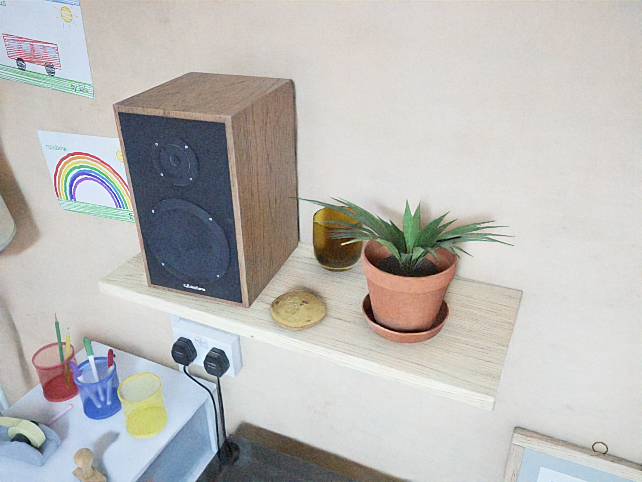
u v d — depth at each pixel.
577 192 0.729
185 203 0.735
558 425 0.909
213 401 1.206
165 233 0.775
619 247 0.738
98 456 1.060
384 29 0.739
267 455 1.297
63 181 1.161
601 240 0.744
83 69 0.996
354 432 1.131
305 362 1.098
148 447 1.077
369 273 0.697
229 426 1.310
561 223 0.756
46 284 1.368
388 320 0.722
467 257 0.841
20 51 1.043
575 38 0.650
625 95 0.655
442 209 0.822
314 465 1.238
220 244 0.746
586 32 0.643
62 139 1.103
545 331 0.841
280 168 0.820
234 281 0.775
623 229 0.725
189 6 0.848
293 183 0.879
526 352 0.872
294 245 0.928
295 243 0.931
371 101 0.793
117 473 1.027
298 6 0.775
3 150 1.201
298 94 0.837
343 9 0.750
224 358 1.132
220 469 1.318
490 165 0.762
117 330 1.327
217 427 1.247
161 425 1.120
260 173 0.757
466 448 1.019
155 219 0.765
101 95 1.008
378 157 0.828
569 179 0.726
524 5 0.657
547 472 0.926
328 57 0.790
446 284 0.687
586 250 0.758
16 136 1.161
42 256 1.320
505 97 0.713
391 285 0.676
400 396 1.031
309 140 0.865
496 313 0.776
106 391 1.205
